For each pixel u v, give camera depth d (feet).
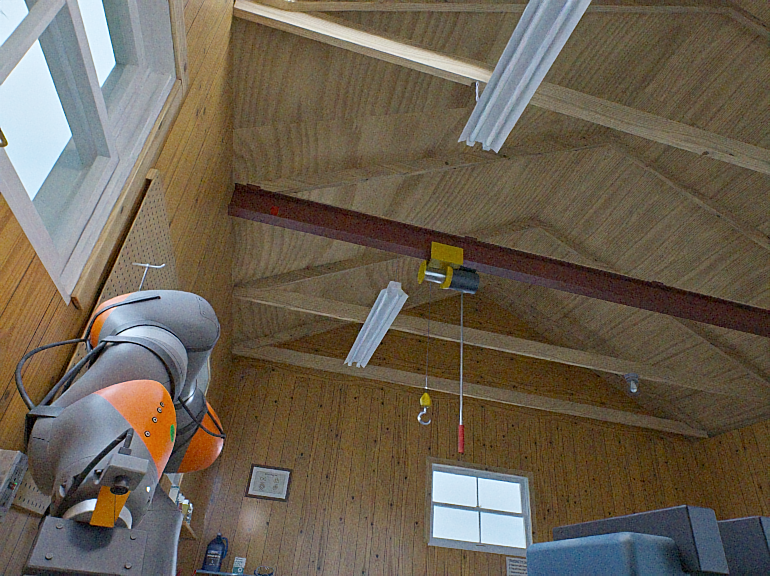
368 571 15.156
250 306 14.575
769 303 14.852
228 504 15.075
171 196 5.564
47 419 1.983
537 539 16.906
